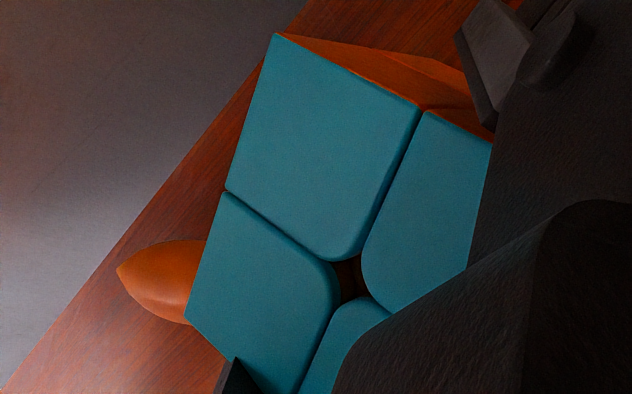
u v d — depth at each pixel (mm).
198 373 294
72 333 428
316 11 303
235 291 87
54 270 562
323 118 73
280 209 80
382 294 71
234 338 88
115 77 423
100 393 368
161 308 268
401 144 67
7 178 463
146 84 435
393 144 68
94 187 497
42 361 458
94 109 438
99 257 567
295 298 80
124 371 352
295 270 79
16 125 429
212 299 90
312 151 75
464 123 64
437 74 95
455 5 230
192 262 257
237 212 85
